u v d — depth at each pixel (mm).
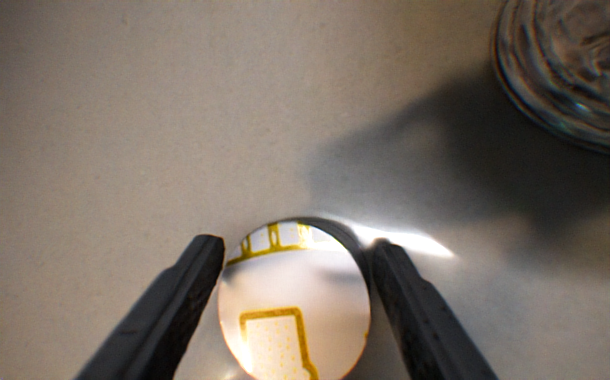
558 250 109
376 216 132
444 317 66
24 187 213
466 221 121
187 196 166
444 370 54
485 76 128
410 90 138
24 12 256
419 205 127
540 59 109
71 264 185
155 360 55
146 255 168
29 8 254
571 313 105
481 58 130
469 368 54
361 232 133
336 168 142
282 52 164
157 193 174
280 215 147
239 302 94
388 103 140
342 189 139
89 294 176
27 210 207
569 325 105
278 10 170
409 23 144
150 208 173
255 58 169
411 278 80
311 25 161
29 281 194
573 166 113
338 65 152
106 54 211
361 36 151
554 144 116
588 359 101
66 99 216
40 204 204
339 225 137
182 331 66
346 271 85
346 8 156
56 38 234
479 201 120
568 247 109
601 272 104
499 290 113
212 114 171
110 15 218
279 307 89
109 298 171
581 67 102
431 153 130
